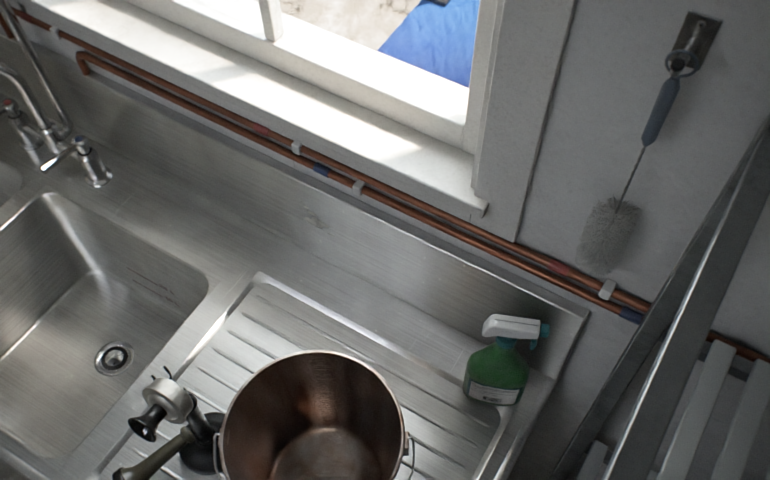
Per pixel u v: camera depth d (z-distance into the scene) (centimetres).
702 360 101.3
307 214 139.7
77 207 161.7
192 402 108.4
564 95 86.8
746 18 68.9
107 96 148.7
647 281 103.8
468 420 132.2
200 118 139.2
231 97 121.6
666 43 74.9
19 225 161.1
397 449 107.2
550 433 159.0
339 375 115.3
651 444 52.8
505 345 115.1
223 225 156.2
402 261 133.1
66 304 180.4
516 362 120.6
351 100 118.9
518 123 92.5
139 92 144.8
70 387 168.5
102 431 132.1
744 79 73.4
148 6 131.0
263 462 121.3
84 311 179.2
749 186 65.1
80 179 163.9
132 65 135.2
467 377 127.9
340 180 124.5
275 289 148.0
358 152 113.6
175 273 158.6
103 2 133.9
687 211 90.1
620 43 77.7
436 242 123.9
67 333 176.1
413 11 193.6
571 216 102.1
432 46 186.2
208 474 127.3
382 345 140.6
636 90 81.0
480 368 123.3
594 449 140.3
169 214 158.1
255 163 135.8
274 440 123.3
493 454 128.1
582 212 100.3
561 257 110.3
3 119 174.2
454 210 114.1
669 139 83.5
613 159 90.1
